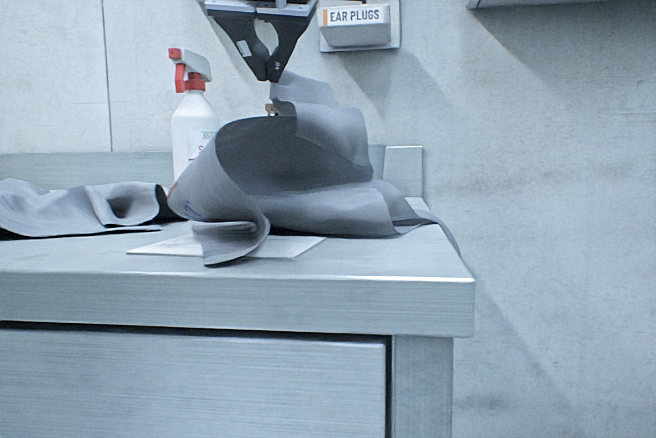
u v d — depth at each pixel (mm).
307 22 393
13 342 319
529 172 841
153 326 320
